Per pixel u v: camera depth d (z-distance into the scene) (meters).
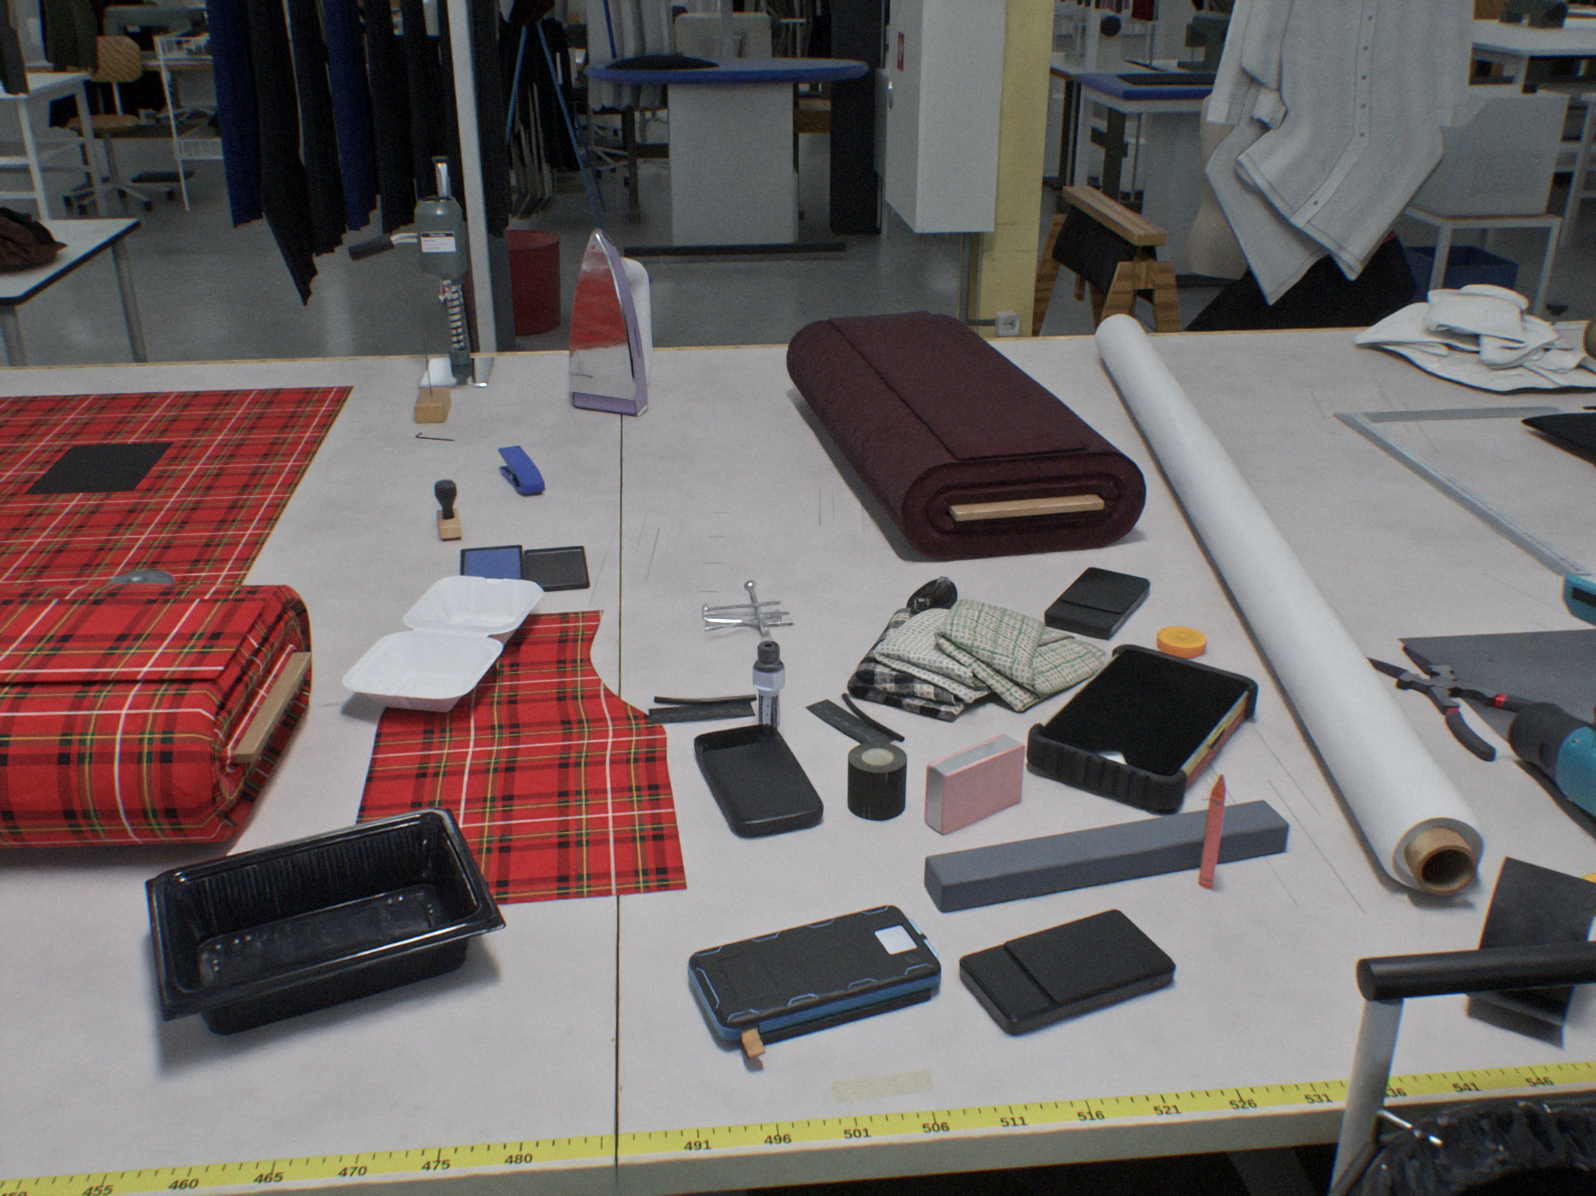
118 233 4.136
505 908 1.139
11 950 1.095
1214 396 2.324
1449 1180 0.829
